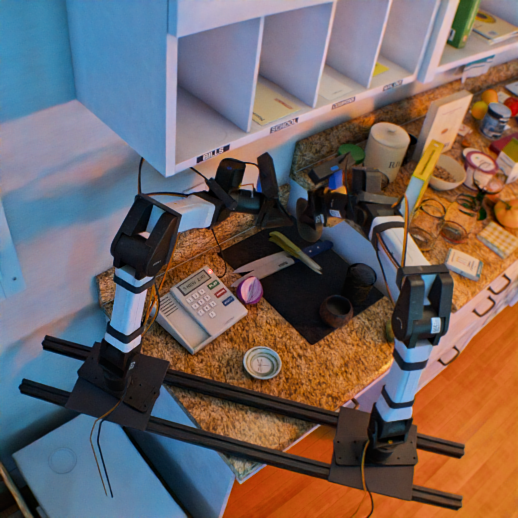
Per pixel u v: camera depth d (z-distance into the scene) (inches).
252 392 50.98
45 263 49.86
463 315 60.02
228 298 57.07
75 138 41.89
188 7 24.40
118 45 30.24
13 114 36.92
